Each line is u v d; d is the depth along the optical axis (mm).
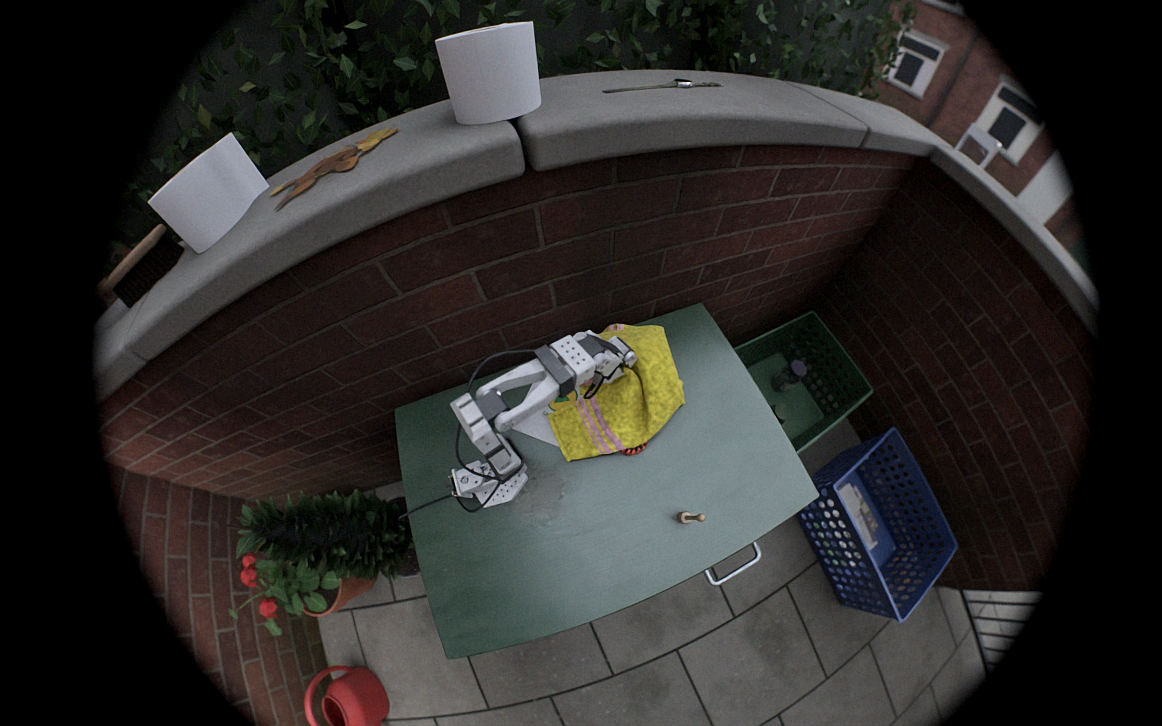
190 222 185
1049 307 304
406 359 507
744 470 497
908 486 749
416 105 461
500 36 208
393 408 615
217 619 353
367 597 784
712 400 566
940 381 666
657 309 705
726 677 672
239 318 273
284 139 340
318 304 333
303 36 209
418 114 339
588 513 470
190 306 199
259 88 248
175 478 404
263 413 428
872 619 693
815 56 484
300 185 252
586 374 353
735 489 482
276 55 213
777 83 460
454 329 499
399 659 683
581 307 590
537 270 466
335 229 252
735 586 833
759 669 673
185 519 404
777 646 707
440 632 362
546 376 345
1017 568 365
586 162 342
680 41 512
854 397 940
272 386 393
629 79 380
